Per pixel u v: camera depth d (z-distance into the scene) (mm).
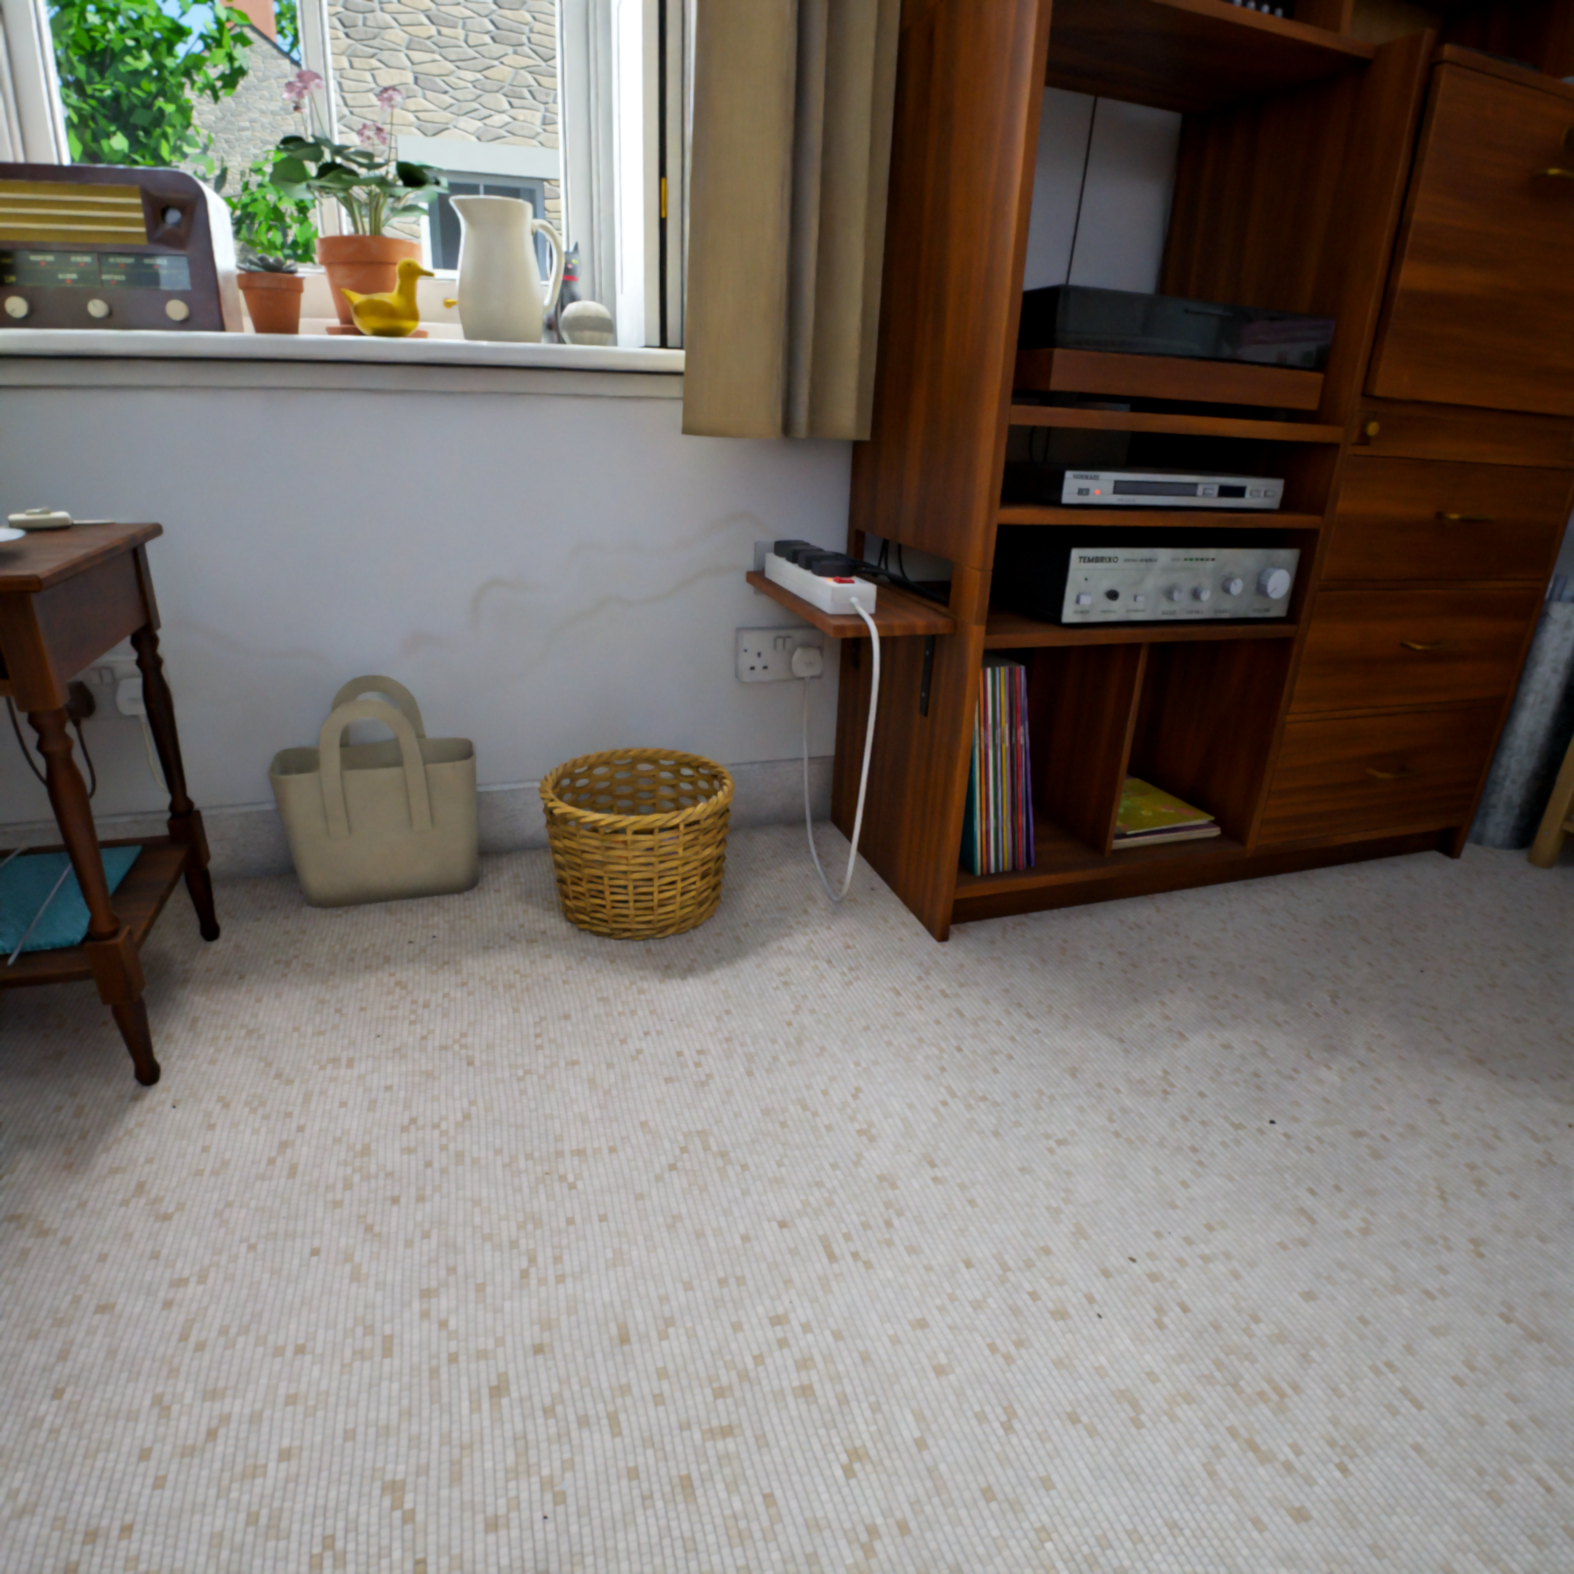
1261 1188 919
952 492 1181
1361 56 1112
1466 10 1465
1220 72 1206
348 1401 683
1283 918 1438
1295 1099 1045
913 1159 944
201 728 1345
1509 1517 624
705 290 1219
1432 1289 807
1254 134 1311
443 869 1386
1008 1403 705
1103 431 1628
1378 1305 792
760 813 1678
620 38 1382
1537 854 1646
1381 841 1637
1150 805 1537
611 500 1411
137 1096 973
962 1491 643
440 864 1381
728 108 1153
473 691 1453
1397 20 1478
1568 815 1603
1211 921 1422
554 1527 610
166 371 1158
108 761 1320
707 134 1158
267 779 1402
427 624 1393
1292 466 1317
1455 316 1197
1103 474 1173
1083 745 1445
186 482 1224
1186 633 1277
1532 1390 715
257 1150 913
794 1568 593
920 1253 836
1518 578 1446
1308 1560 601
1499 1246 852
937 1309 782
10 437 1141
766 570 1440
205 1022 1096
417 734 1406
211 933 1252
